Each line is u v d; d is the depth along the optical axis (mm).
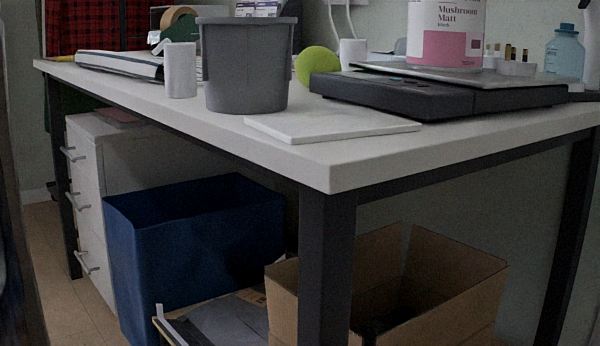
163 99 688
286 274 874
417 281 1030
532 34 958
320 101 679
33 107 2284
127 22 1839
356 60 837
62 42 1714
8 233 469
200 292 1241
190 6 1571
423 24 648
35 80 2261
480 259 910
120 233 1209
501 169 1072
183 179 1435
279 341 843
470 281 928
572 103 739
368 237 986
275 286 804
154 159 1368
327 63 728
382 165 427
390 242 1027
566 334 982
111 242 1272
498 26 1018
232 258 1265
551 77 653
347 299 503
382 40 1294
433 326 736
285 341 826
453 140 481
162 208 1401
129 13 1834
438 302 991
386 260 1027
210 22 553
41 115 2317
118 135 1291
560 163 954
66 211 1612
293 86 819
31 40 2204
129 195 1334
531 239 1032
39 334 577
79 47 1752
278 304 812
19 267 503
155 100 680
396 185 518
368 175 420
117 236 1229
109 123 1390
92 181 1346
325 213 458
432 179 553
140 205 1357
